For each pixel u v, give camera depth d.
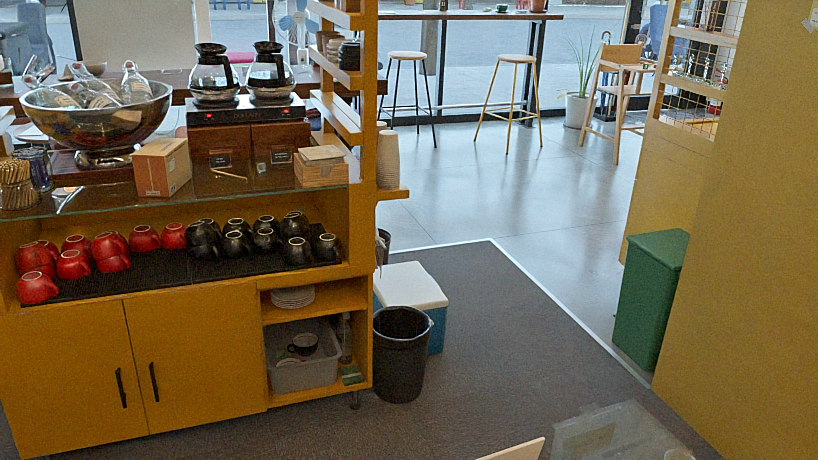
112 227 2.083
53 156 1.854
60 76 2.363
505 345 2.615
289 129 1.961
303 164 1.771
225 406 1.955
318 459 1.998
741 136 1.847
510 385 2.375
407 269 2.662
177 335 1.791
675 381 2.244
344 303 2.011
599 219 3.880
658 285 2.328
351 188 1.791
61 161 1.844
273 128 1.942
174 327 1.777
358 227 1.853
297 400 2.072
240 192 2.244
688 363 2.171
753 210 1.838
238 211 2.243
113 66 4.605
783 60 1.681
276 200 2.306
